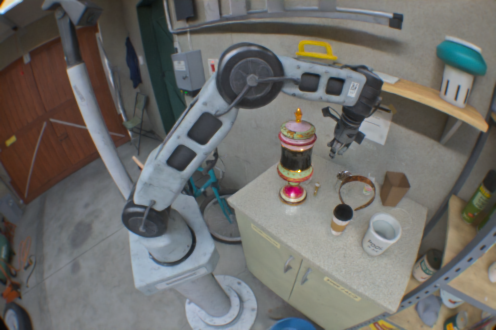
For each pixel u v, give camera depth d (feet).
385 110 2.042
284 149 1.989
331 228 1.981
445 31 1.043
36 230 4.902
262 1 2.418
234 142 4.936
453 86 1.026
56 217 5.601
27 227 4.931
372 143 2.390
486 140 1.120
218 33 3.430
